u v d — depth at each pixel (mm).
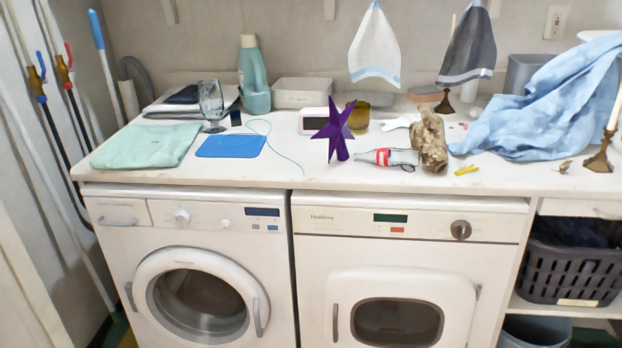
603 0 1343
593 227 1261
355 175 1039
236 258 1194
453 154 1094
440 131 1056
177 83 1683
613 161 1044
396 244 1090
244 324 1297
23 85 1224
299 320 1293
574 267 1102
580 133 1046
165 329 1342
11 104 1129
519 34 1434
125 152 1174
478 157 1095
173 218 1115
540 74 1082
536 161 1062
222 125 1369
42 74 1211
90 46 1528
